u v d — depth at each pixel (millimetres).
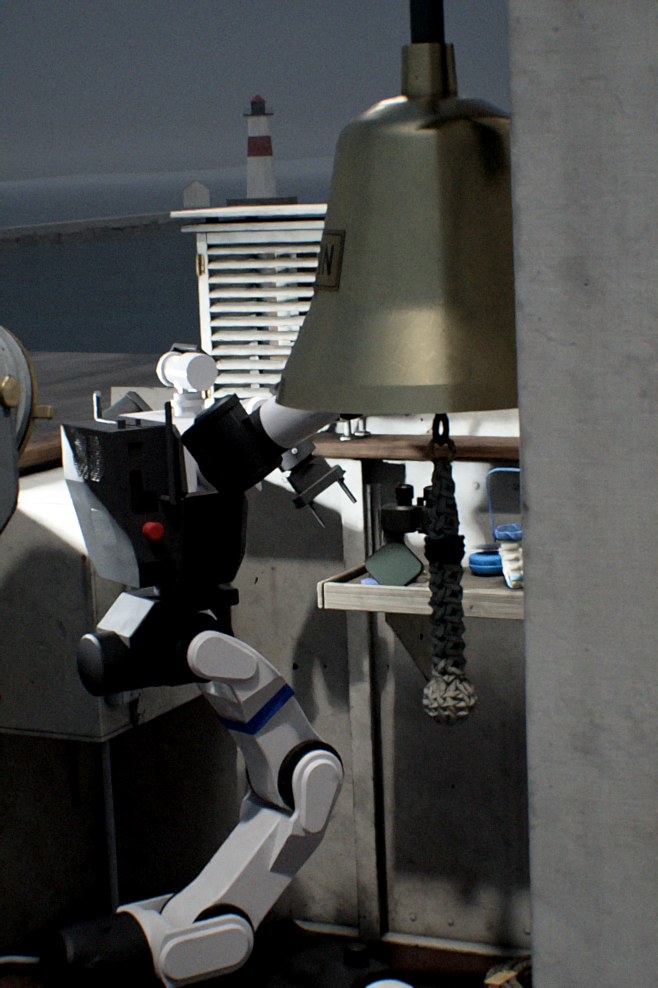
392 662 4670
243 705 3954
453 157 1560
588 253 1184
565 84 1175
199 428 3680
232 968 3981
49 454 4699
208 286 4513
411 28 1616
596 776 1230
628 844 1228
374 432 4758
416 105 1583
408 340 1550
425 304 1555
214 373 3865
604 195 1175
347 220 1590
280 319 4460
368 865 4698
